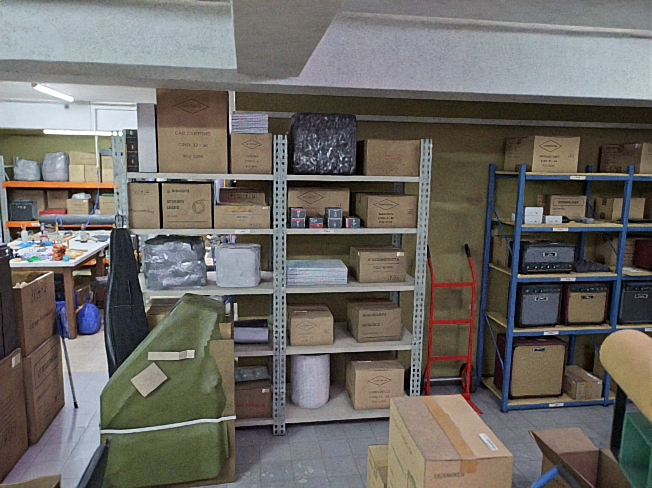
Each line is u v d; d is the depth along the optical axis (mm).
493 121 3987
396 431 1938
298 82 2762
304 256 3943
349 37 2767
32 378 3274
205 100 3088
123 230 3047
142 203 3124
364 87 2824
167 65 2643
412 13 2762
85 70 2585
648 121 4228
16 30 2509
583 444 2441
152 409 2779
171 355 2767
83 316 5379
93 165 8289
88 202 8426
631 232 4369
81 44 2564
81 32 2555
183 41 2637
